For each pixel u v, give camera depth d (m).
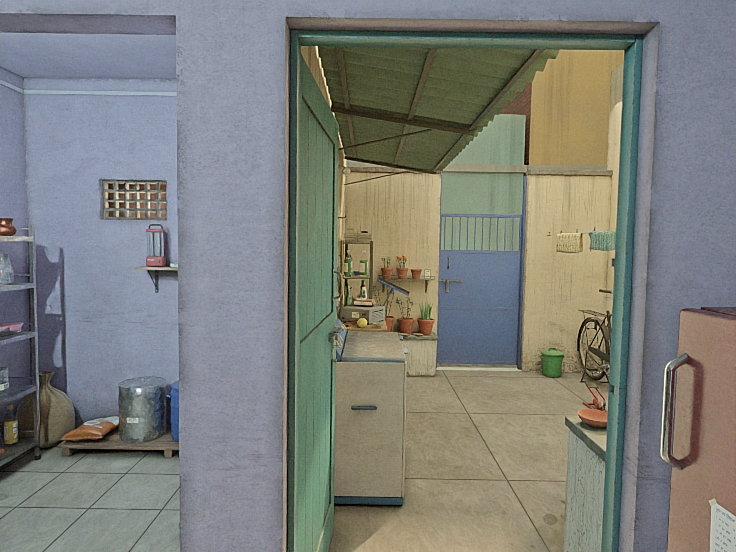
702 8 1.240
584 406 4.436
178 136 1.265
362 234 4.416
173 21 1.282
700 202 1.269
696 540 1.122
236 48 1.252
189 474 1.319
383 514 2.606
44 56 3.113
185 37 1.250
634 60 1.317
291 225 1.347
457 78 2.431
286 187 1.302
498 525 2.520
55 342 3.631
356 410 2.641
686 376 1.166
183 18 1.247
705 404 1.100
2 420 3.373
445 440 3.611
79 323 3.622
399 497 2.674
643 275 1.296
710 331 1.087
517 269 5.734
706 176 1.265
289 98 1.328
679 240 1.275
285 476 1.360
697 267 1.279
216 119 1.263
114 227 3.578
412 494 2.820
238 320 1.294
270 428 1.311
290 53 1.319
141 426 3.300
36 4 1.247
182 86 1.257
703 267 1.279
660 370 1.296
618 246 1.386
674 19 1.241
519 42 1.328
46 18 1.276
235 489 1.322
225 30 1.249
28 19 1.283
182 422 1.311
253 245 1.281
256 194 1.274
